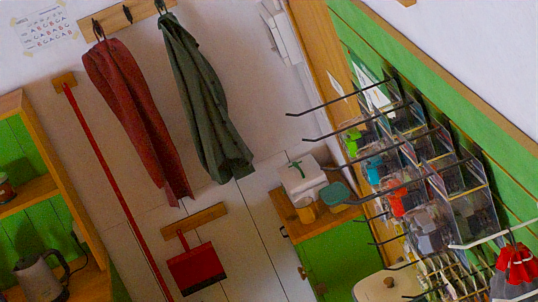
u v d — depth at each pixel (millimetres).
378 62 2458
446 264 2219
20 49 4355
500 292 1670
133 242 4739
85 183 4602
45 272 4328
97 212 4658
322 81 3881
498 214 1931
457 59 1824
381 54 2378
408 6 1924
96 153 4502
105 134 4545
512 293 1630
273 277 4934
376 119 2211
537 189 1607
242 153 4509
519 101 1576
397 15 2143
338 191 4379
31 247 4637
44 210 4591
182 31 4372
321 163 4785
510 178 1735
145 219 4712
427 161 1970
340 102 3631
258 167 4733
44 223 4611
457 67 1848
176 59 4402
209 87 4406
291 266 4933
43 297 4326
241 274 4897
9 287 4680
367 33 2437
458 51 1795
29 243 4629
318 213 4407
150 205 4694
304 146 4741
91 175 4595
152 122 4479
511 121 1664
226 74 4558
